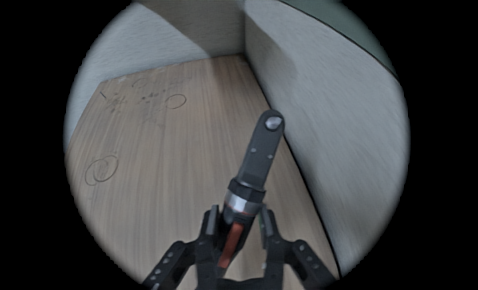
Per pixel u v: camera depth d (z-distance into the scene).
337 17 0.153
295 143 0.361
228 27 0.588
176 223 0.284
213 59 0.651
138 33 0.528
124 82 0.596
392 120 0.126
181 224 0.283
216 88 0.525
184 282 0.225
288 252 0.104
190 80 0.563
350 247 0.207
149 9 0.470
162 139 0.406
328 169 0.250
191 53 0.646
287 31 0.288
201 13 0.526
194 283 0.224
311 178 0.313
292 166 0.343
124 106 0.501
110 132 0.433
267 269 0.085
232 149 0.377
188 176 0.341
